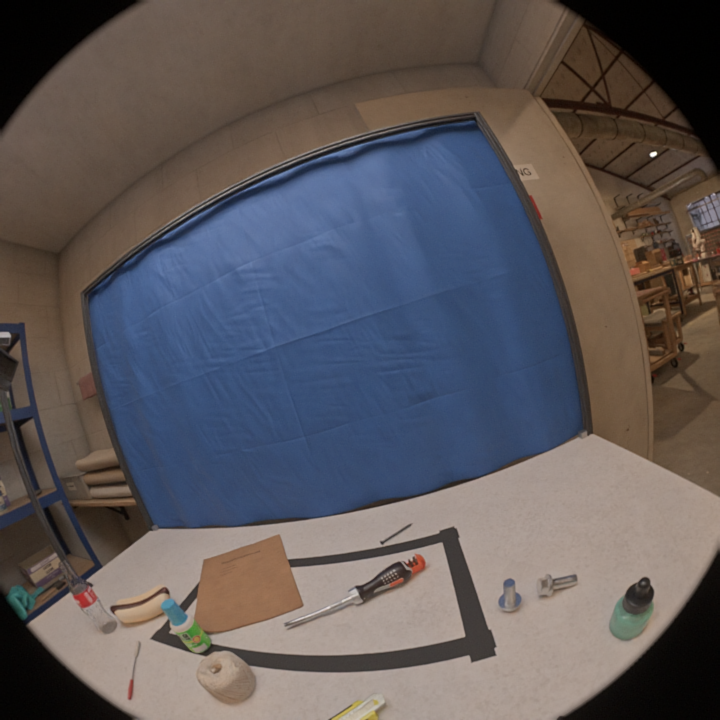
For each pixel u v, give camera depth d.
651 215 5.239
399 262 0.618
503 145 0.779
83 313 0.723
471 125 0.558
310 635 0.293
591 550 0.255
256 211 0.647
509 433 0.607
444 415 0.628
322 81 0.970
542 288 0.568
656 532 0.197
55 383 1.153
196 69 0.665
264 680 0.209
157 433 0.725
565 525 0.332
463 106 0.780
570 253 0.782
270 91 0.949
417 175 0.595
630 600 0.118
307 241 0.643
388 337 0.626
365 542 0.510
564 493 0.407
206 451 0.701
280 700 0.176
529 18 0.412
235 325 0.673
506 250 0.569
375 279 0.624
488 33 0.664
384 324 0.626
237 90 0.874
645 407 0.772
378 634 0.273
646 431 0.774
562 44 0.419
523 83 0.731
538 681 0.120
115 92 0.558
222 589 0.422
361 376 0.644
